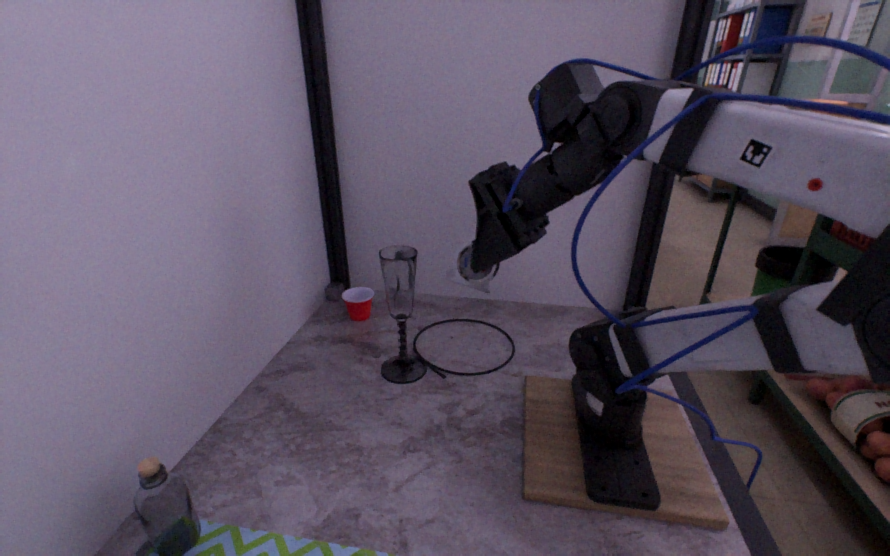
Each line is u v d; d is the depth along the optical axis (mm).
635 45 642
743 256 2943
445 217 807
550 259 806
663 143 351
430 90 717
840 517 1209
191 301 502
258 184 612
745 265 2805
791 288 330
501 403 591
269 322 667
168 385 477
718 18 4309
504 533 424
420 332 747
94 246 381
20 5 313
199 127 493
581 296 827
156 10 425
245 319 606
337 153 790
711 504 437
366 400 596
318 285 824
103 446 405
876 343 255
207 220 517
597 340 459
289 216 701
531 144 726
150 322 447
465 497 460
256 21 580
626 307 797
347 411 577
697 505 436
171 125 454
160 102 438
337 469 492
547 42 659
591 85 434
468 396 604
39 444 349
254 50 580
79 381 377
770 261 1691
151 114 429
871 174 254
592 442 497
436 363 673
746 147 308
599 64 433
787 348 310
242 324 600
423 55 697
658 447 504
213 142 517
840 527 1183
